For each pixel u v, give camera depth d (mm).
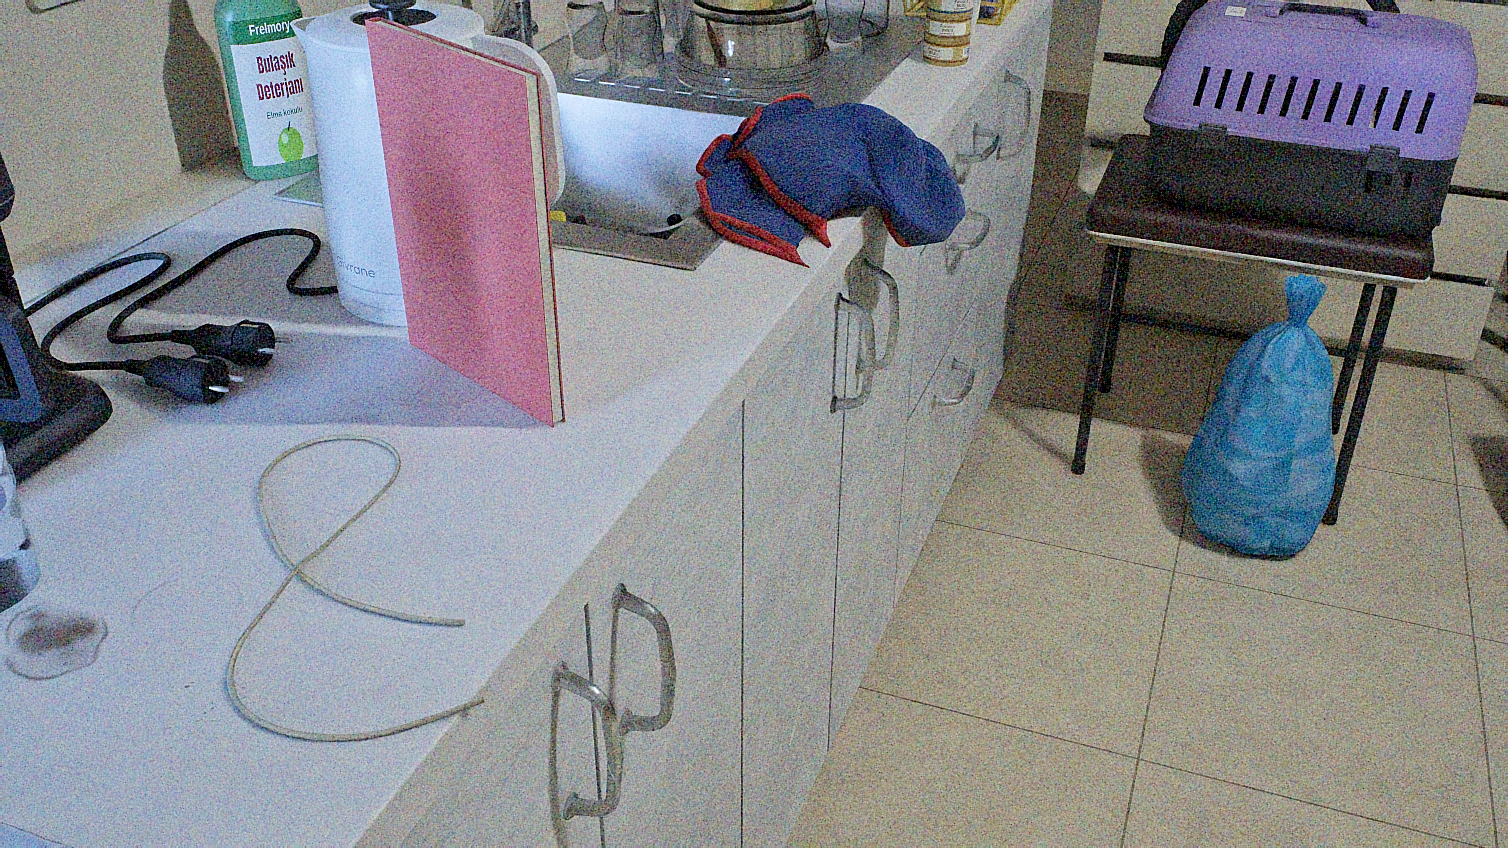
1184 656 2196
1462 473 2668
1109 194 2394
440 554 915
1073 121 4438
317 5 1527
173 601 869
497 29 1722
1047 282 3391
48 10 1301
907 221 1430
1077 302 3279
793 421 1399
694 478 1148
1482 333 3181
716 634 1289
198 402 1081
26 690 797
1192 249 2327
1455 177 2782
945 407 2230
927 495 2227
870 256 1570
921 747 2016
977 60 1905
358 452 1022
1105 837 1873
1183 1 2423
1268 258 2289
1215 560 2417
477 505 964
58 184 1350
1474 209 2799
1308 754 2012
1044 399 2896
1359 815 1912
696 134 1711
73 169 1364
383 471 1000
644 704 1137
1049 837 1872
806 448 1466
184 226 1379
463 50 971
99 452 1017
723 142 1509
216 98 1533
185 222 1387
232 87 1435
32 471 975
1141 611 2292
